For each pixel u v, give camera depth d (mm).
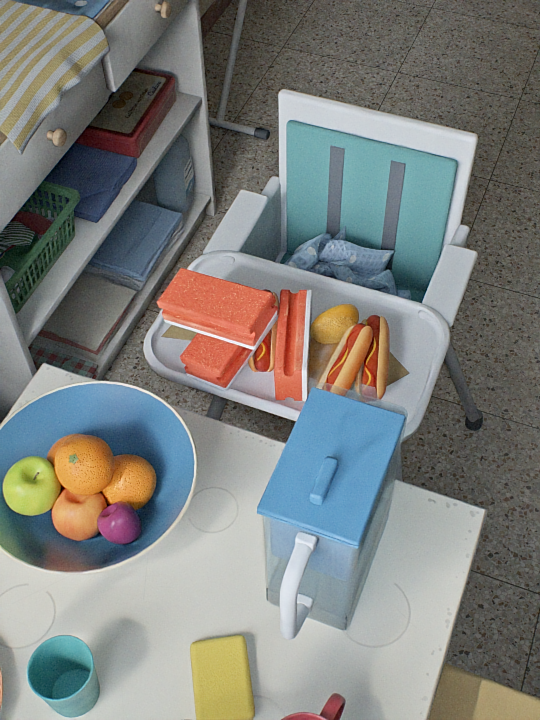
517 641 1796
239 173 2647
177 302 1246
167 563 1110
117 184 2009
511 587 1864
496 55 2982
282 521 879
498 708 1270
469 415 2043
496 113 2799
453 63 2958
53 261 1869
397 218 1491
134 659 1039
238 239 1449
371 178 1450
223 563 1109
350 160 1439
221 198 2583
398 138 1392
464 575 1095
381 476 897
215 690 994
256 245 1534
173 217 2339
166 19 1870
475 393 2161
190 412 1245
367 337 1262
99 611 1074
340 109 1394
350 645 1045
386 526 1136
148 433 1172
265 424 2115
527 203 2554
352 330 1277
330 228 1568
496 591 1859
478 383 2178
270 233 1592
